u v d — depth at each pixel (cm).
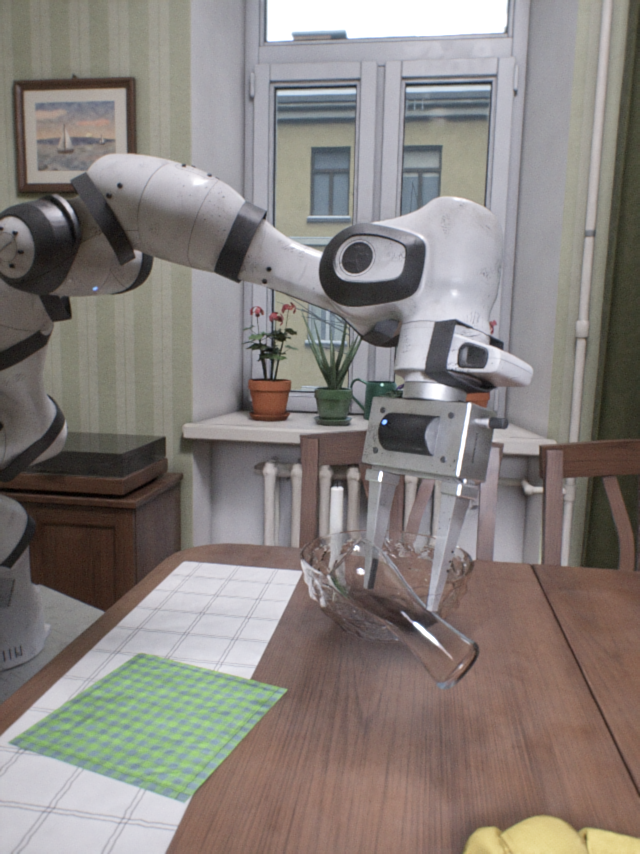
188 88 206.9
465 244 63.1
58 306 88.6
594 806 59.1
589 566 194.7
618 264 184.1
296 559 120.6
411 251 63.5
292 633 91.3
